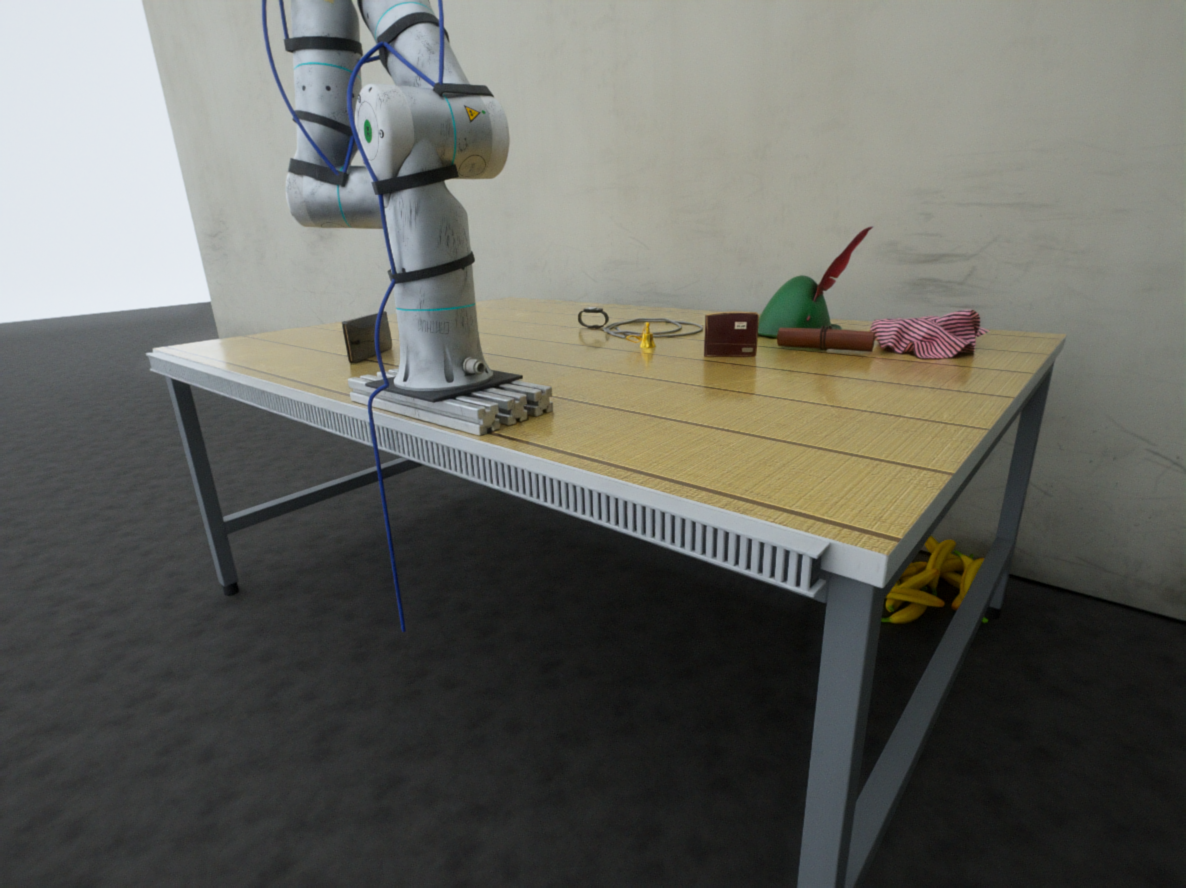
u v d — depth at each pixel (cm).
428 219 92.2
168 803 125.1
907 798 120.6
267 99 424.6
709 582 193.8
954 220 174.5
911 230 181.8
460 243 96.0
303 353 158.3
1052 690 146.1
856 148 185.1
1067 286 162.8
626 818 118.5
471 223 297.8
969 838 112.6
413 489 270.2
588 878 107.9
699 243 225.5
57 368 548.8
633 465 78.8
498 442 88.8
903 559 61.4
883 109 178.1
